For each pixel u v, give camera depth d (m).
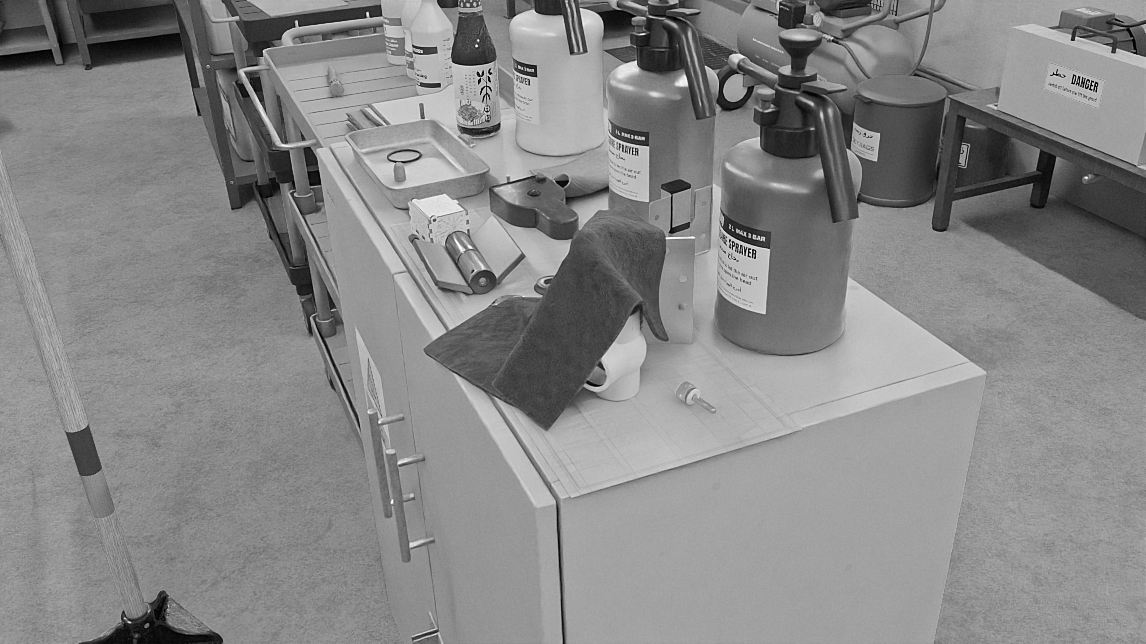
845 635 1.082
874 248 3.405
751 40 4.417
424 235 1.244
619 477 0.859
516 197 1.289
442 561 1.314
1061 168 3.672
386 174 1.439
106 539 1.854
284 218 3.323
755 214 0.952
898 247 3.406
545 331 0.911
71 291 3.311
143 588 2.157
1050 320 2.978
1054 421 2.561
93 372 2.889
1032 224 3.525
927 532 1.056
